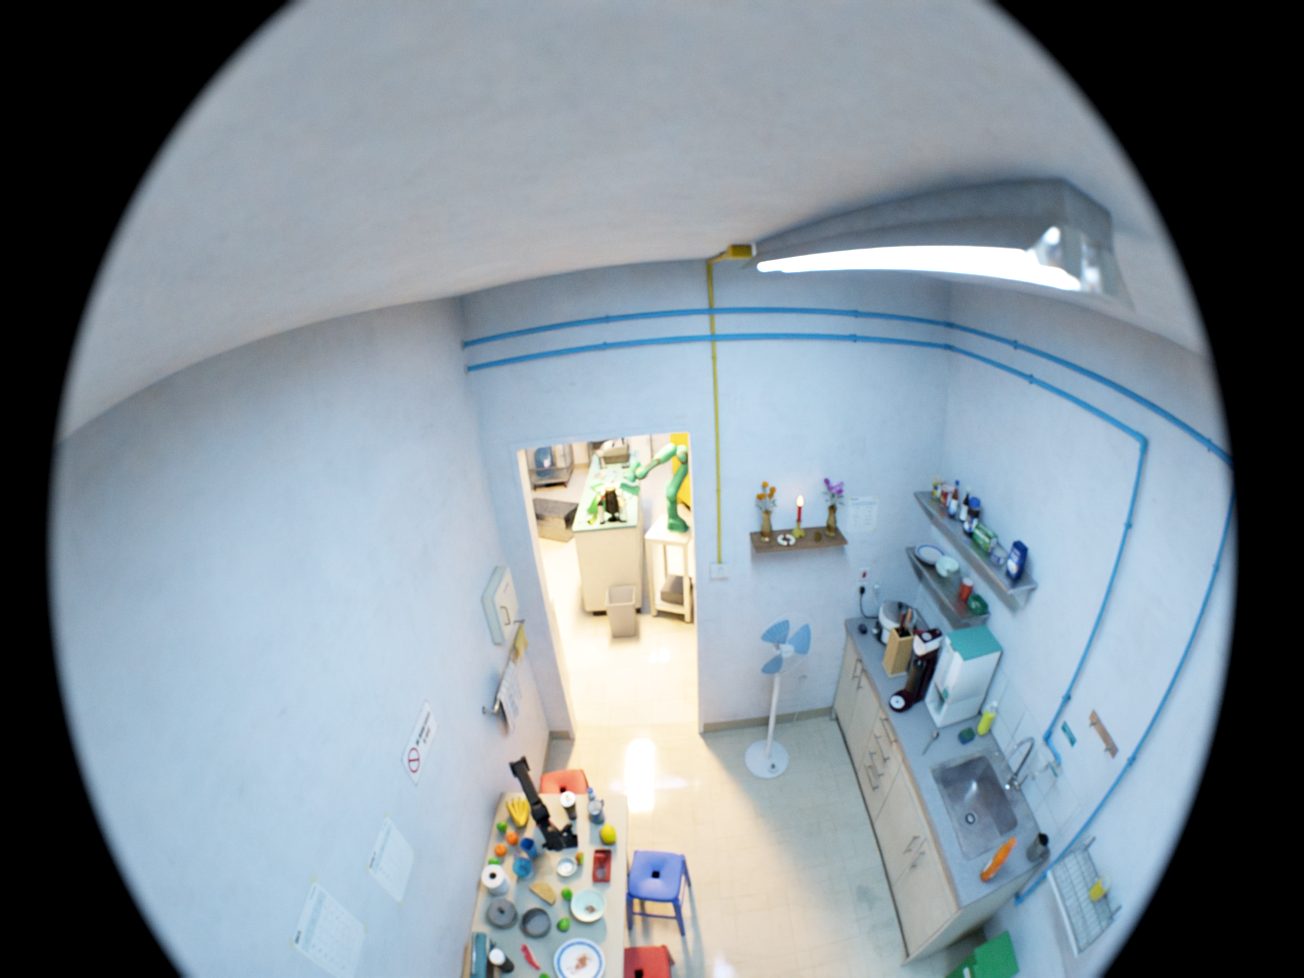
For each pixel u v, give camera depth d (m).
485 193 0.394
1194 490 0.550
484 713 2.195
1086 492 1.188
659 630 4.452
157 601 0.486
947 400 2.256
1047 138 0.122
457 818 1.720
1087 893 0.785
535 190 0.430
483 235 0.636
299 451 0.991
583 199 0.520
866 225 0.553
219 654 0.659
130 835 0.265
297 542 0.983
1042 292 1.075
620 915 1.633
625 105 0.230
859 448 2.424
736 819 2.717
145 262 0.115
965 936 1.557
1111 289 0.193
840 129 0.251
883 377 2.240
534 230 0.700
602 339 2.213
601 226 0.776
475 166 0.300
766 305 2.118
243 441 0.765
